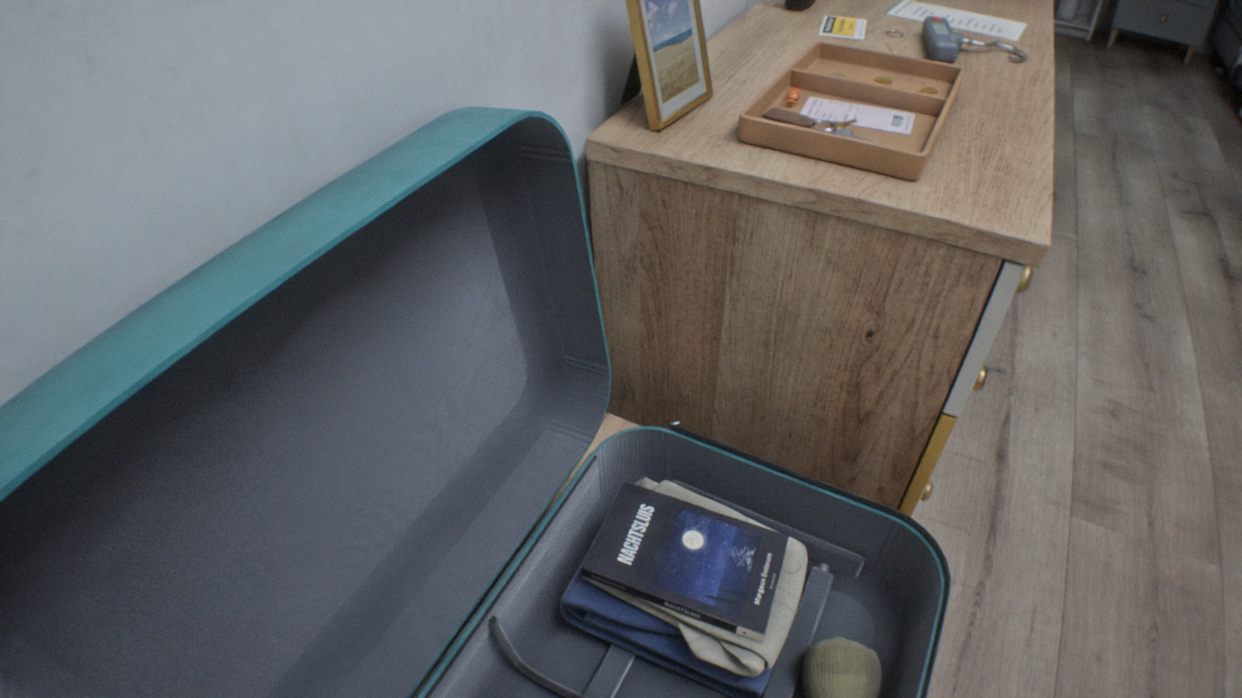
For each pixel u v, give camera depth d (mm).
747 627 565
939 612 555
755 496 711
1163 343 1659
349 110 453
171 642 410
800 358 760
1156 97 2909
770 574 604
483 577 591
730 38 947
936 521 1308
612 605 623
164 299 339
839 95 765
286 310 444
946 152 668
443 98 532
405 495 591
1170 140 2564
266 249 367
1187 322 1717
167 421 384
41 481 323
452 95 540
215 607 437
